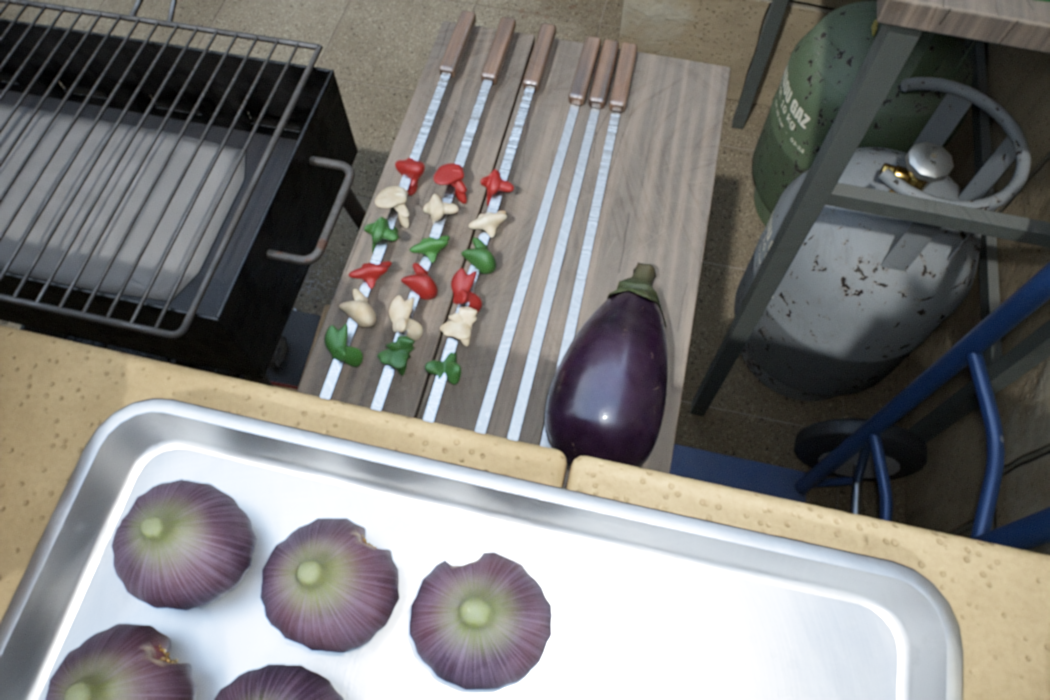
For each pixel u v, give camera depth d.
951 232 1.016
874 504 1.285
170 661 0.281
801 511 0.327
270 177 0.726
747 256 1.502
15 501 0.331
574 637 0.304
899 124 1.155
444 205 0.628
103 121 0.757
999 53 1.265
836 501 1.288
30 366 0.360
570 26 1.784
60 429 0.346
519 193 0.660
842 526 0.324
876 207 0.784
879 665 0.298
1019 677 0.297
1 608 0.311
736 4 1.462
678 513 0.327
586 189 0.662
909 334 1.067
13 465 0.338
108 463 0.322
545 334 0.601
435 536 0.322
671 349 0.594
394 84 1.708
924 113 1.146
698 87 0.713
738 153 1.615
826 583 0.308
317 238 0.715
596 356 0.510
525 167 0.673
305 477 0.333
